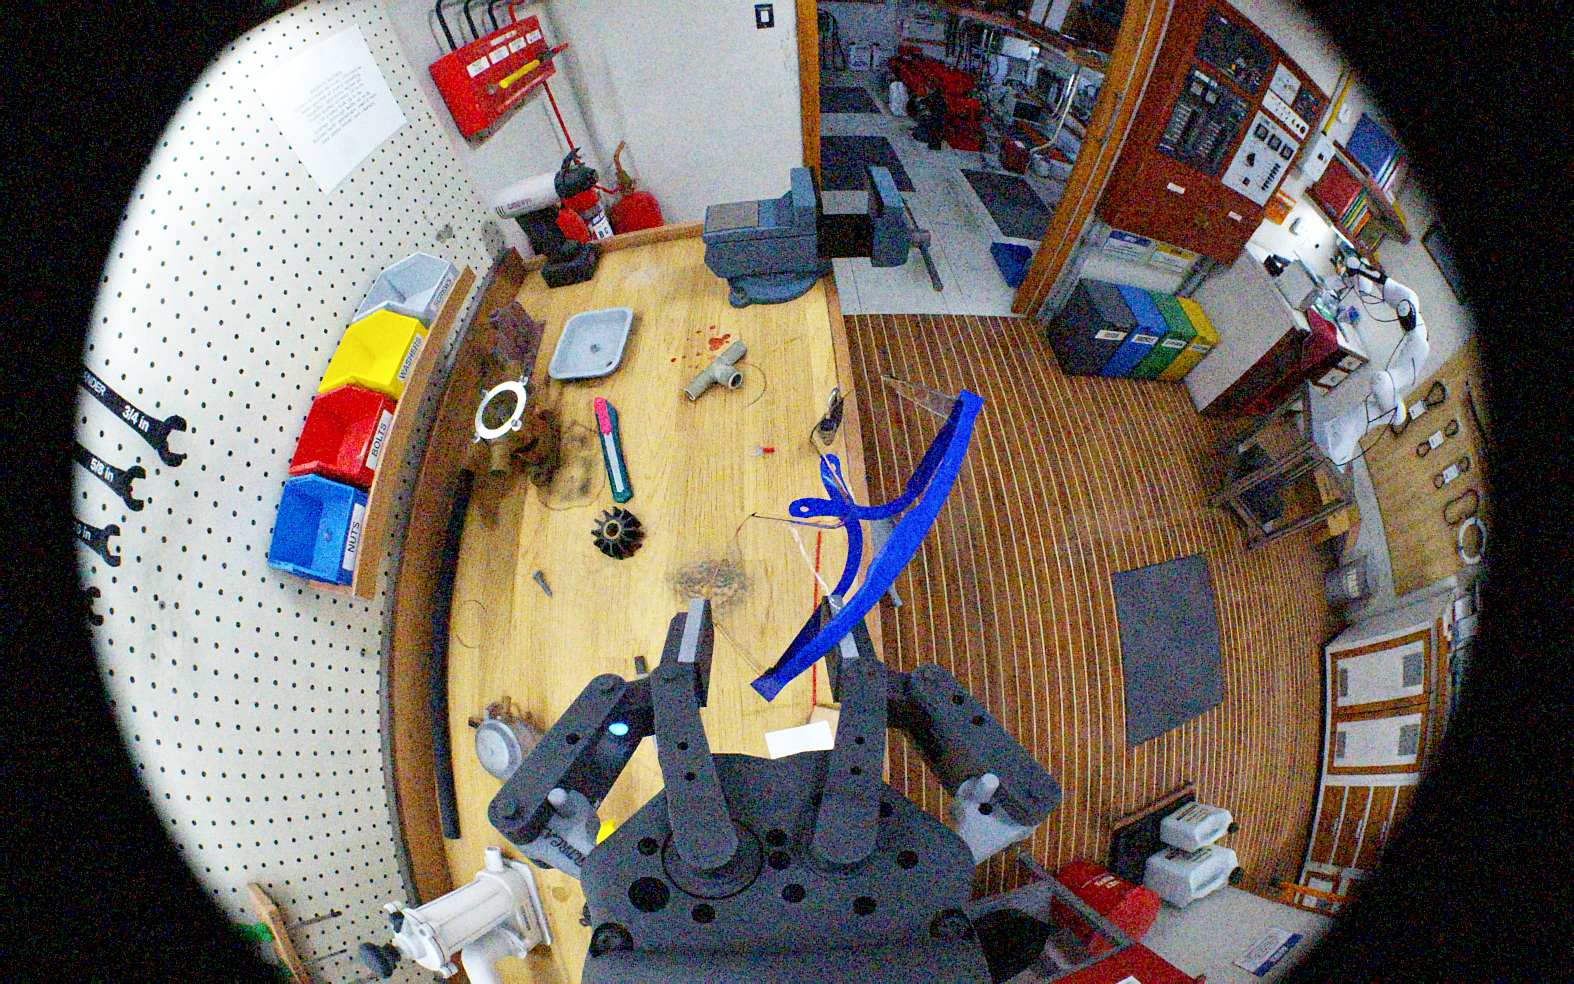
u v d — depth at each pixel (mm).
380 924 141
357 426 317
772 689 140
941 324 1712
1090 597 1239
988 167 2306
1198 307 1277
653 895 53
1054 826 938
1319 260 806
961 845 63
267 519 207
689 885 57
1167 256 1211
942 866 59
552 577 473
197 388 113
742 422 537
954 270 1848
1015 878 876
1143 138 725
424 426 486
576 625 450
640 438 538
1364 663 549
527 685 422
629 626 448
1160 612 1176
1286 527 963
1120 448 1444
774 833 70
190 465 111
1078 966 327
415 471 467
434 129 355
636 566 474
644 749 393
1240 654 1038
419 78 288
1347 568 875
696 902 53
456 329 520
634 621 450
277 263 183
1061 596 1253
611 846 63
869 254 581
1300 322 764
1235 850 643
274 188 141
